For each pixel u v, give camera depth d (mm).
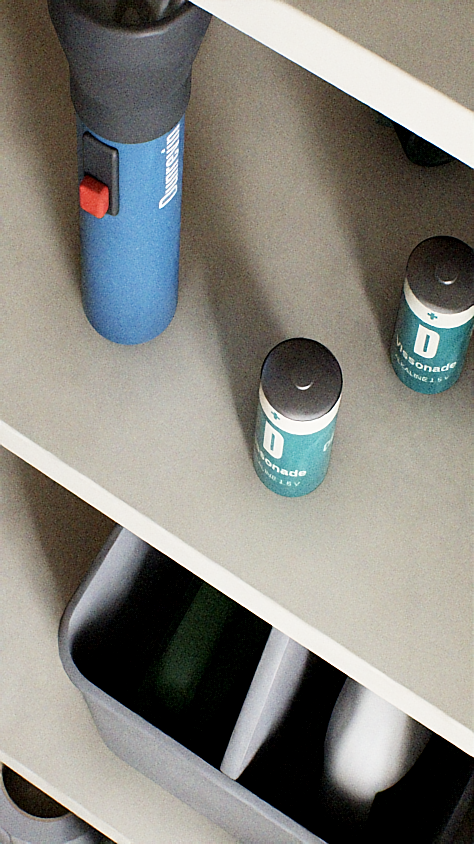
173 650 1117
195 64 903
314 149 886
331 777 1082
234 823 1127
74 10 658
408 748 1058
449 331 793
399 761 1058
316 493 812
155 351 837
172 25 659
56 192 869
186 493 809
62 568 1229
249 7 522
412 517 809
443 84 505
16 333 837
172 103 708
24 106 888
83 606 1100
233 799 1080
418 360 815
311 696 1198
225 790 1053
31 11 912
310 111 895
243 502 808
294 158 883
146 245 776
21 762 1173
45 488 1252
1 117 885
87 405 824
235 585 798
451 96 504
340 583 795
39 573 1227
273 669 1017
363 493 813
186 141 884
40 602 1219
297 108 895
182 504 807
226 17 531
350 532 805
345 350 842
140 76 675
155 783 1172
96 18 657
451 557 802
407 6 516
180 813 1165
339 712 1067
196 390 830
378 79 513
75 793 1167
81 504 1249
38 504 1247
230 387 831
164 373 832
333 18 512
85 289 821
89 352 835
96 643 1145
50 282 849
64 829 1498
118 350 836
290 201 873
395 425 827
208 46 908
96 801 1165
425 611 792
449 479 818
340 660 791
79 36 664
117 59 666
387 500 812
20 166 874
